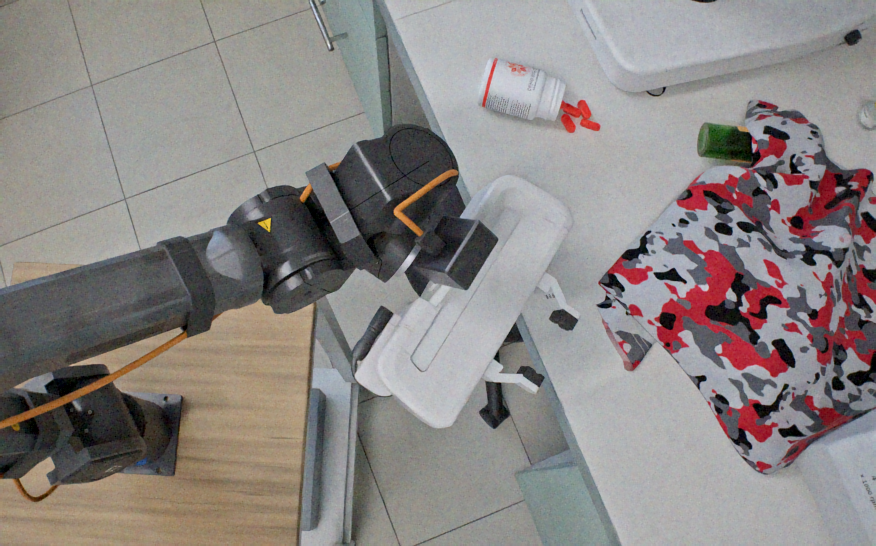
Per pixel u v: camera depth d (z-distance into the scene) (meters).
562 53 0.788
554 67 0.784
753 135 0.724
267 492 0.758
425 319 0.578
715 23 0.744
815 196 0.746
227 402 0.779
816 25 0.746
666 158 0.760
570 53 0.788
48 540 0.741
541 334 0.713
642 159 0.759
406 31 0.791
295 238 0.515
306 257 0.512
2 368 0.398
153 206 1.688
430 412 0.572
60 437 0.570
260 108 1.751
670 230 0.710
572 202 0.746
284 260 0.507
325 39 1.440
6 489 0.753
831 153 0.765
